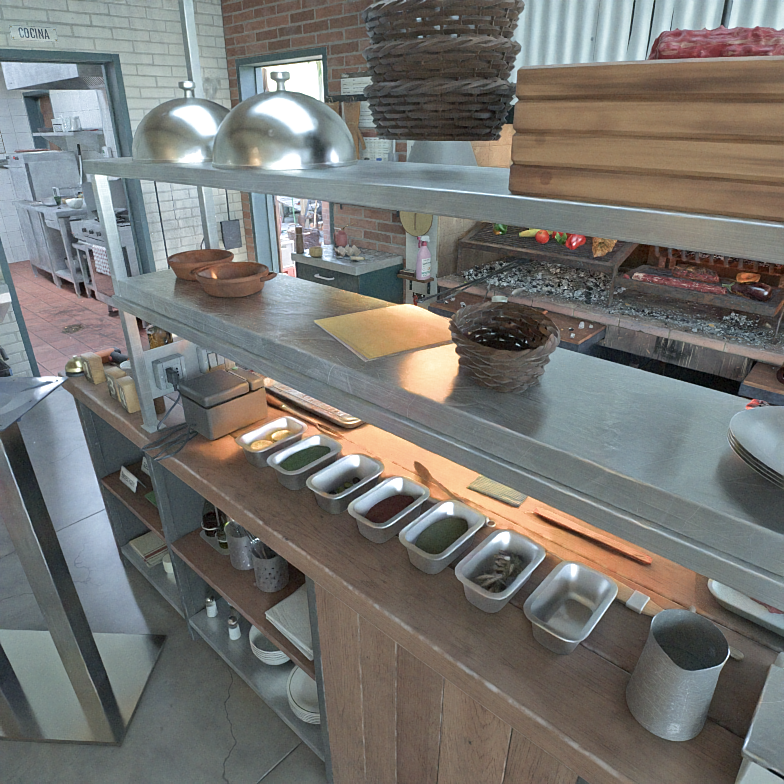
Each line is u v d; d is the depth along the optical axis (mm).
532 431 683
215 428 1462
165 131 1056
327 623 1198
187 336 1169
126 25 3450
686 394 773
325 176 772
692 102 446
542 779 874
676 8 2054
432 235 3293
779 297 2484
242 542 1609
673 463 618
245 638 1842
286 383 970
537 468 675
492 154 3424
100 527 2528
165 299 1205
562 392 780
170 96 3794
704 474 598
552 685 836
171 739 1646
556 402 753
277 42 3609
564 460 645
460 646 901
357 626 1112
